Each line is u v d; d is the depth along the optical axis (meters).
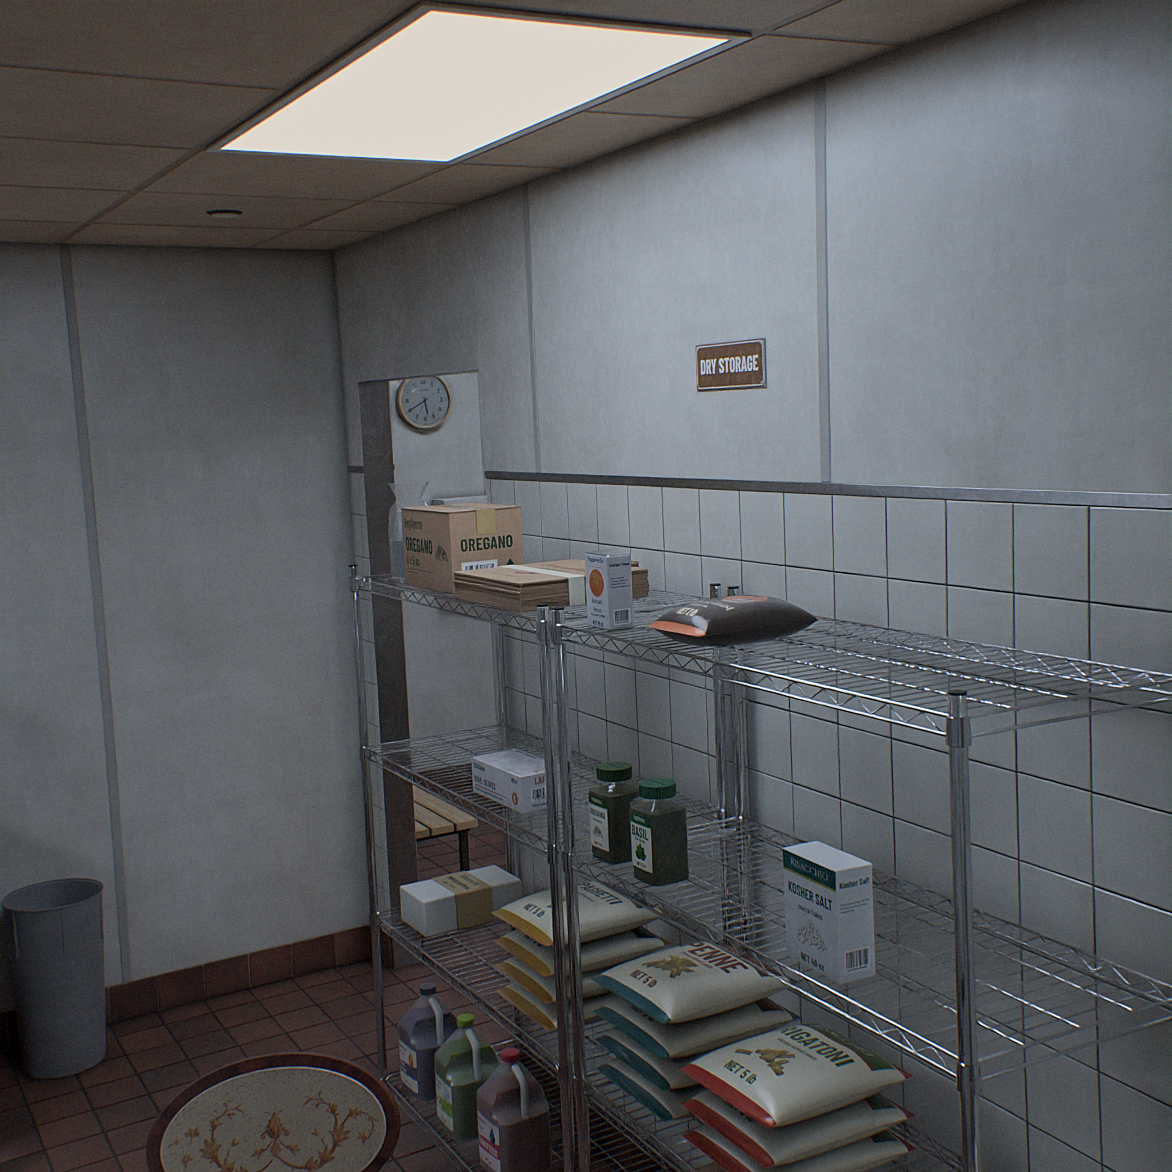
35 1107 4.397
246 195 3.816
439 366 4.393
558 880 3.004
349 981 5.191
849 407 2.742
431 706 7.626
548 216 3.700
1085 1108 2.420
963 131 2.429
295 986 5.173
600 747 3.737
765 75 2.684
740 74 2.664
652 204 3.270
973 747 2.547
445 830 5.492
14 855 4.757
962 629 2.540
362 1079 2.380
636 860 2.742
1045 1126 2.502
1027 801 2.451
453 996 5.011
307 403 5.097
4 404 4.623
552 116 2.935
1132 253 2.162
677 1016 2.746
